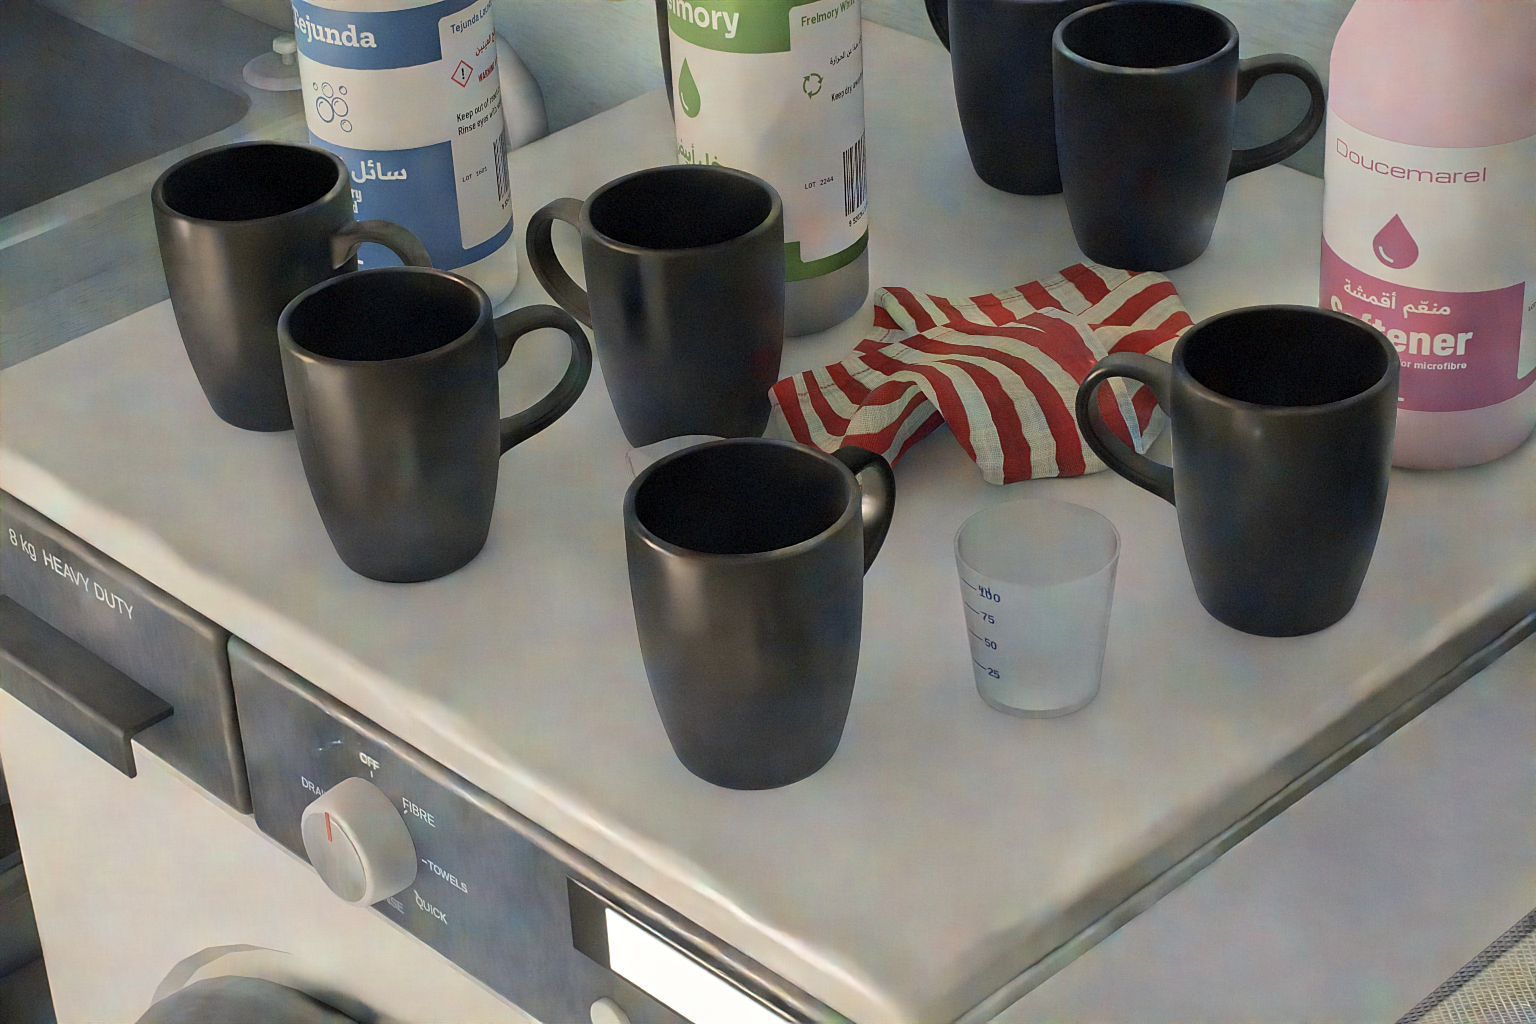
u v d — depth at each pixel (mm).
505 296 1463
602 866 1150
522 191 1567
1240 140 1765
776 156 1376
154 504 1330
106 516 1327
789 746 1122
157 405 1402
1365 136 1241
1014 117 1501
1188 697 1178
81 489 1344
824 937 1070
